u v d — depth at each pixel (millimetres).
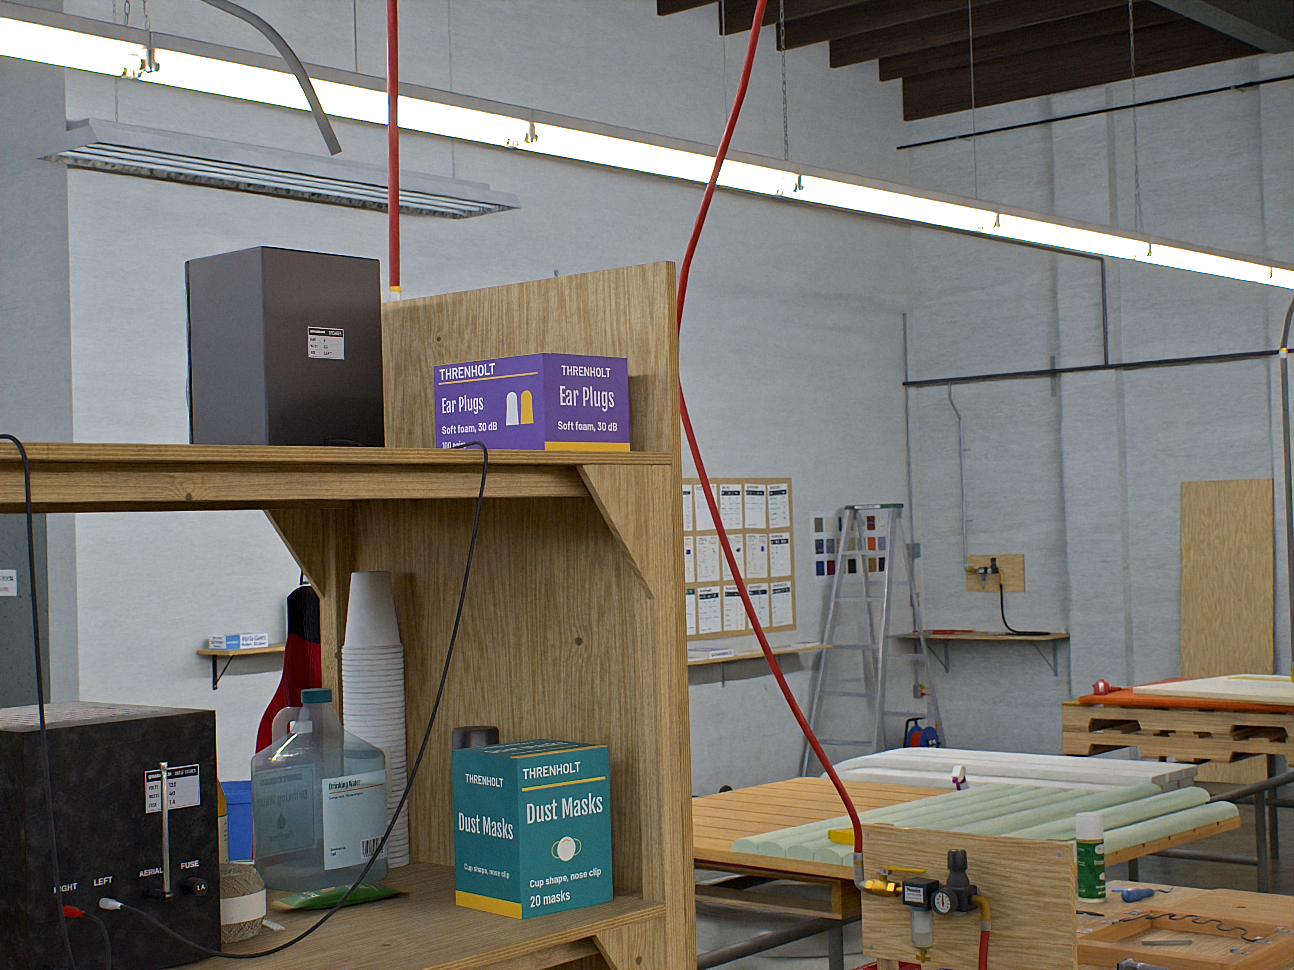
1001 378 13083
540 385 2265
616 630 2453
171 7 8749
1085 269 12533
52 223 8372
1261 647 11765
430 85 9991
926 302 13477
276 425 2400
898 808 5847
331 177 8499
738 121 12044
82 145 7646
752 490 11988
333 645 2763
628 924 2293
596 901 2348
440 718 2670
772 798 6383
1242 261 8585
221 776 8799
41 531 8421
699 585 11543
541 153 8282
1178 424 12237
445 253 10028
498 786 2302
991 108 13129
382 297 9676
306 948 2149
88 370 8338
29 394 8497
